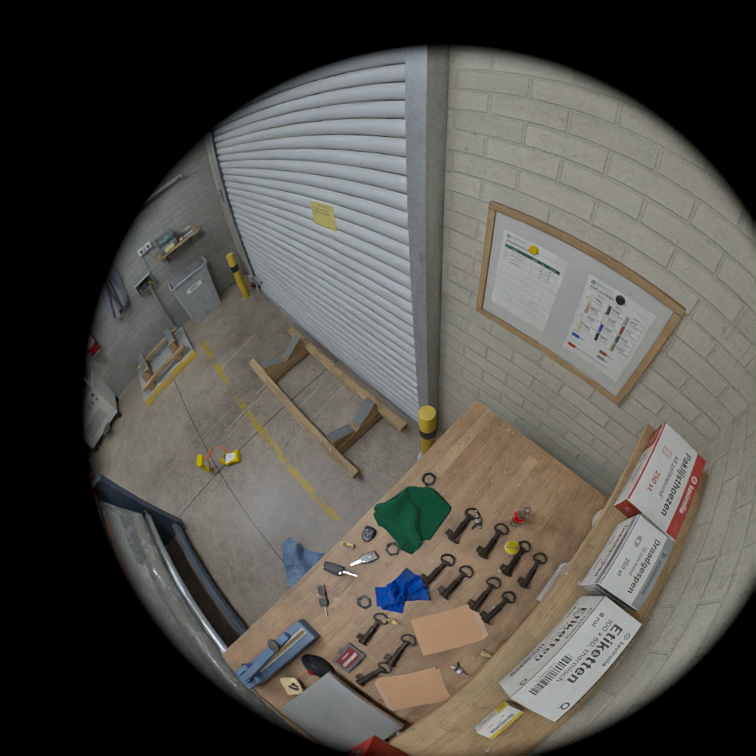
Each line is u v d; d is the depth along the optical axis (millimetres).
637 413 974
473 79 492
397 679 820
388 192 973
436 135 678
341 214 1216
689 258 526
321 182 1123
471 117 608
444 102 589
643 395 909
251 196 1647
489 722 371
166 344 2632
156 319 2456
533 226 770
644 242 593
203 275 2538
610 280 732
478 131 638
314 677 790
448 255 1094
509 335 1182
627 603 448
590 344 930
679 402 810
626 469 680
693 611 363
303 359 2583
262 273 2614
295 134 948
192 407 2319
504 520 1144
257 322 2815
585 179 578
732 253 420
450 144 723
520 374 1293
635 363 846
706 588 377
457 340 1428
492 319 1158
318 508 1986
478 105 563
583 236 707
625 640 392
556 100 439
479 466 1248
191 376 2488
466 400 1741
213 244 2603
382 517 1125
